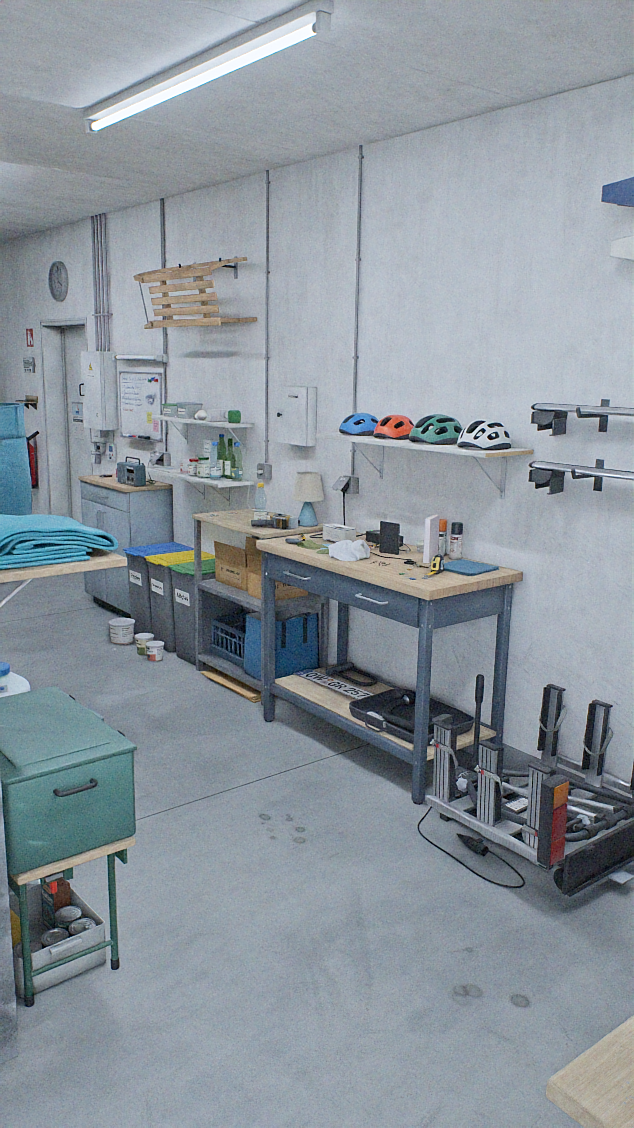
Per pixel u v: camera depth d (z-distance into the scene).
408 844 3.288
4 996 2.204
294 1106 2.123
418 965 2.628
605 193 3.042
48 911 2.735
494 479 3.745
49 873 2.312
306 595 4.723
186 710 4.508
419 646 3.454
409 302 4.005
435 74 3.085
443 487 3.982
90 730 2.497
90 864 3.124
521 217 3.474
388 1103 2.136
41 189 5.317
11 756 2.326
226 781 3.756
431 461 4.021
